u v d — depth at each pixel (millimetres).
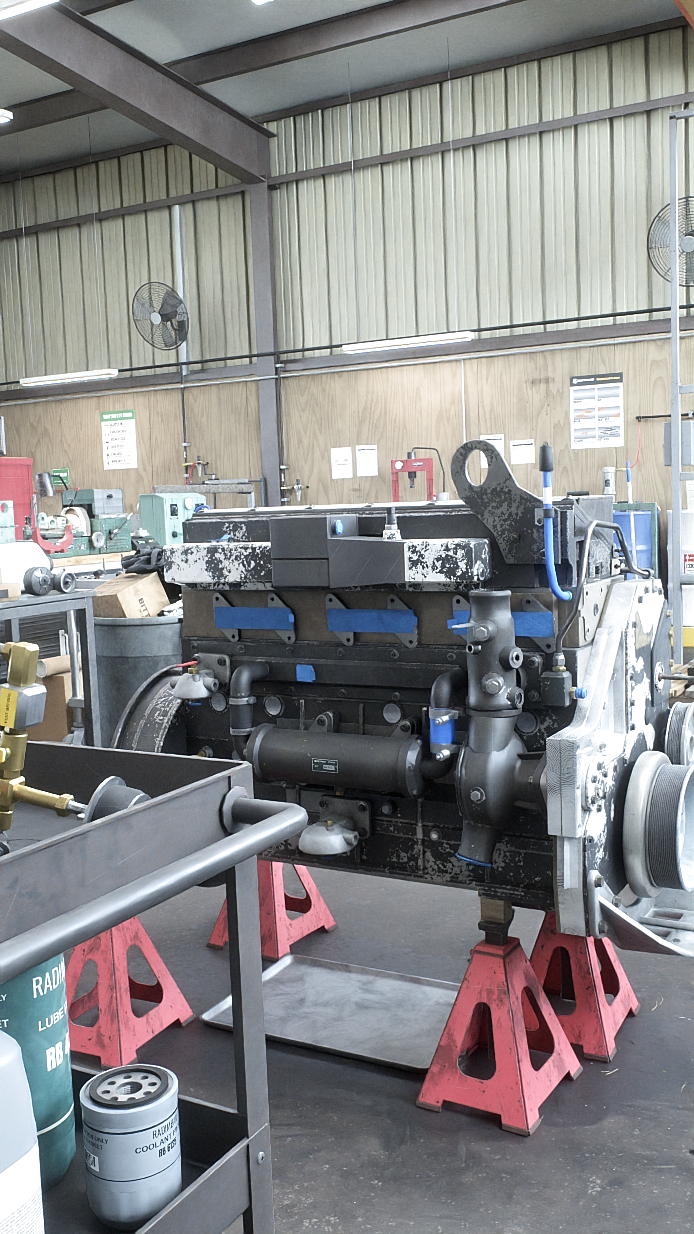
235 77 10227
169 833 1047
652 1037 2568
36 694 1106
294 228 11027
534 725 2283
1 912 872
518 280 10001
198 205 11533
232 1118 1214
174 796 1046
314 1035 2633
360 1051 2549
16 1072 961
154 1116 1119
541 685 2224
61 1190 1206
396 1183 2059
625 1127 2211
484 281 10153
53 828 1200
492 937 2330
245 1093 1158
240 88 10456
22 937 782
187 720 2715
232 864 981
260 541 2569
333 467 10870
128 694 4379
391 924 3306
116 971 2563
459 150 10135
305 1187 2058
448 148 9972
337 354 10942
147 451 11930
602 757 2262
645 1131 2195
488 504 2283
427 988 2861
